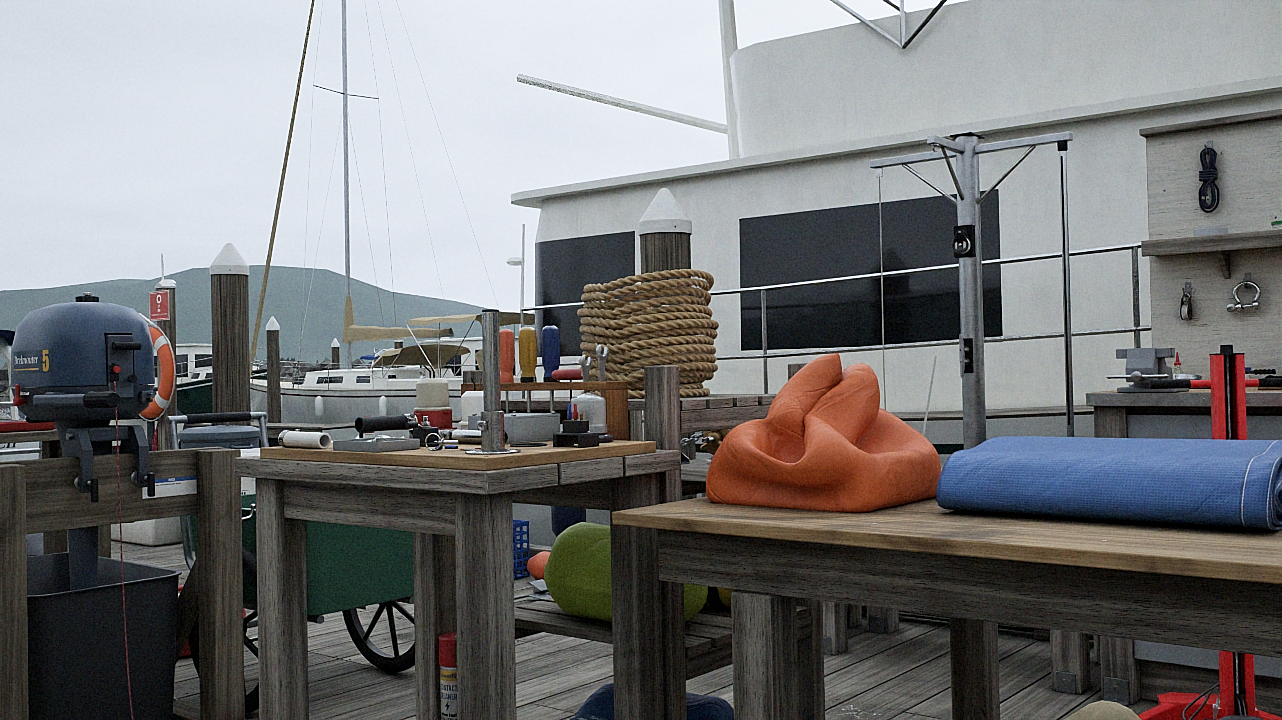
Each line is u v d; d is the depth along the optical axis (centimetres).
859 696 347.3
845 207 631.7
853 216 628.7
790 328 652.0
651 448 184.8
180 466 320.7
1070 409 379.6
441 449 174.1
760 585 164.6
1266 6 533.0
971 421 397.1
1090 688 350.6
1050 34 585.1
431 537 217.3
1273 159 367.6
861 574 154.5
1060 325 560.5
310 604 335.4
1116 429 335.5
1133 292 486.8
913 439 185.9
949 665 380.8
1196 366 382.0
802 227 648.0
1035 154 570.0
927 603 148.5
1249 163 371.9
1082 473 152.4
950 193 595.2
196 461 323.9
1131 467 149.6
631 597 186.3
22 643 278.8
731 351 676.0
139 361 305.5
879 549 152.8
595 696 226.1
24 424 368.8
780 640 164.0
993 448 170.6
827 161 641.3
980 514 162.2
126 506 308.6
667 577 175.3
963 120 612.0
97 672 301.2
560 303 757.6
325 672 389.2
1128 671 333.4
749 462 174.3
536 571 540.2
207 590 320.3
